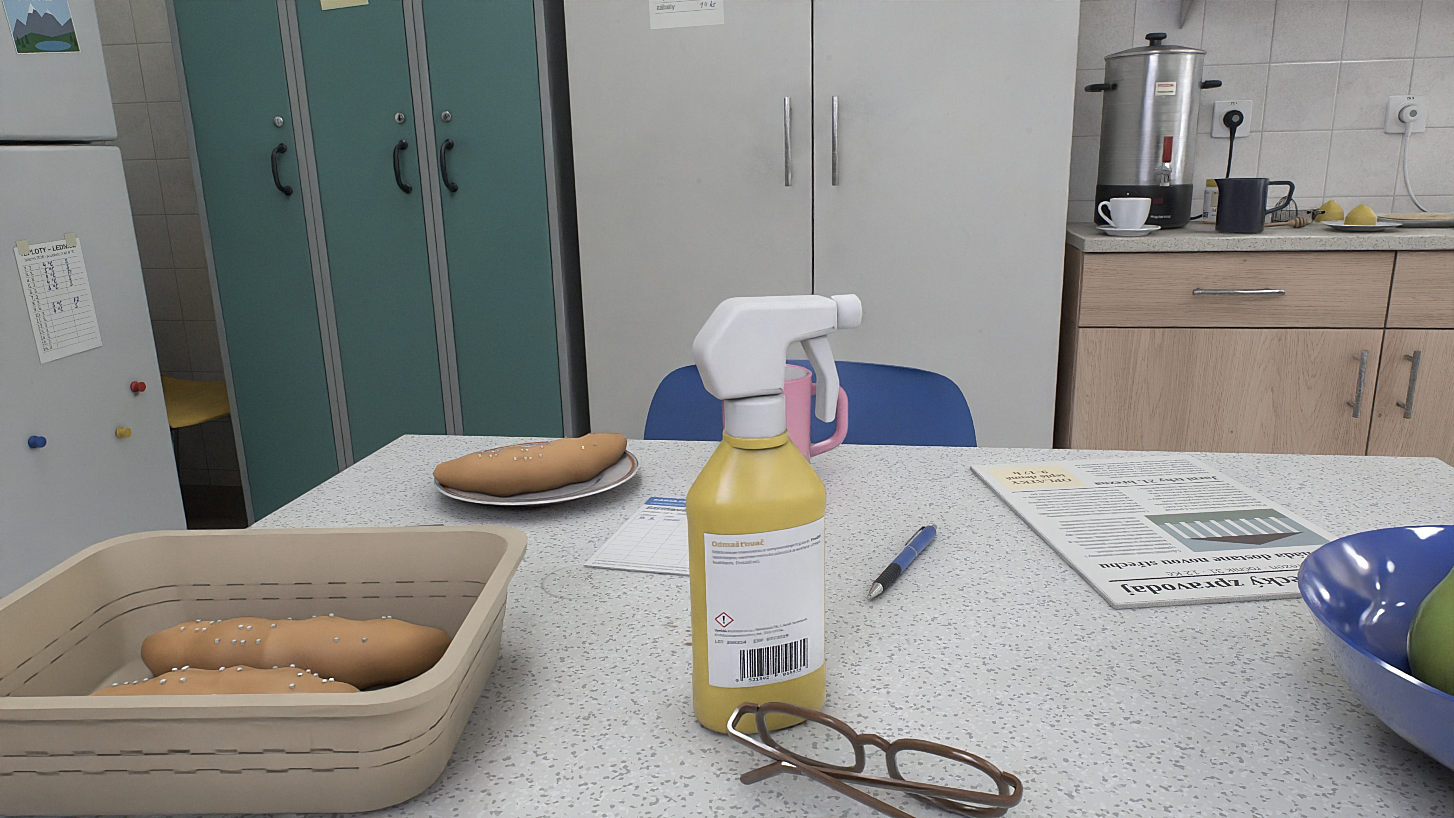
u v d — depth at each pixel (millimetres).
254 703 416
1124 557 702
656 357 2141
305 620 553
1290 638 592
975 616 629
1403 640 529
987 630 611
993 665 569
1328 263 1956
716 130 1997
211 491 2985
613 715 528
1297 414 2039
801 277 2047
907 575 691
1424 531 557
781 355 470
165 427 2114
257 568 606
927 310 2025
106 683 567
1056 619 622
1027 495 830
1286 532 739
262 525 816
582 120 2033
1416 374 1943
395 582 605
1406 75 2218
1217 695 533
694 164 2021
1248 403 2048
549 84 2036
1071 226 2279
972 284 1997
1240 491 827
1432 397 1990
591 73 2006
